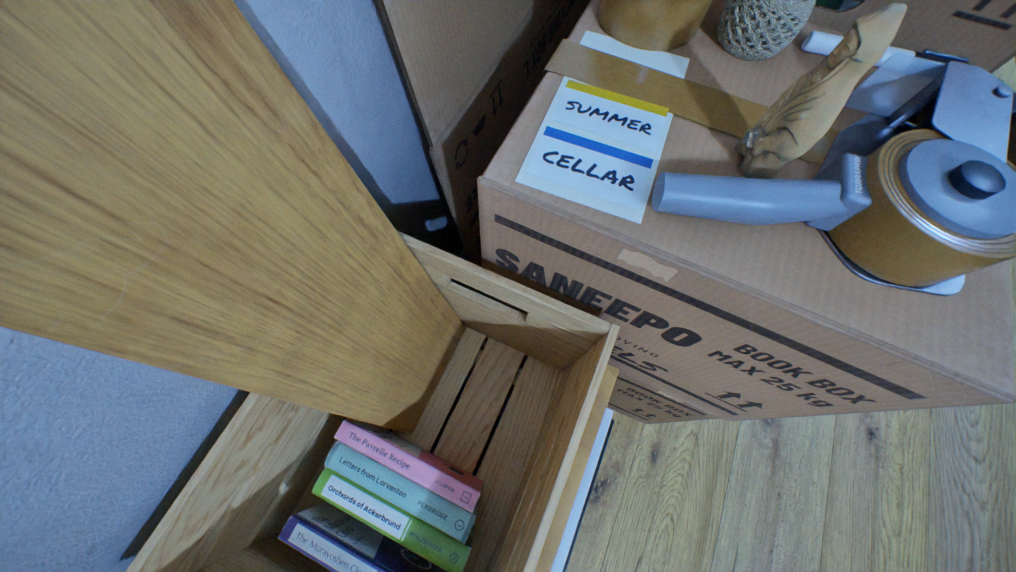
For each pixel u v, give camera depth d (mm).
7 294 160
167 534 318
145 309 207
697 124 335
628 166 313
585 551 762
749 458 832
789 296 272
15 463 226
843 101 242
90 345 190
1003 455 841
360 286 363
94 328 190
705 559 760
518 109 618
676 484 811
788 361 331
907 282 267
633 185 305
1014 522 792
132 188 186
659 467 823
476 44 438
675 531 777
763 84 354
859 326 264
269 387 302
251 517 437
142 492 323
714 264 281
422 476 447
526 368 623
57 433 241
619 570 751
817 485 813
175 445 336
